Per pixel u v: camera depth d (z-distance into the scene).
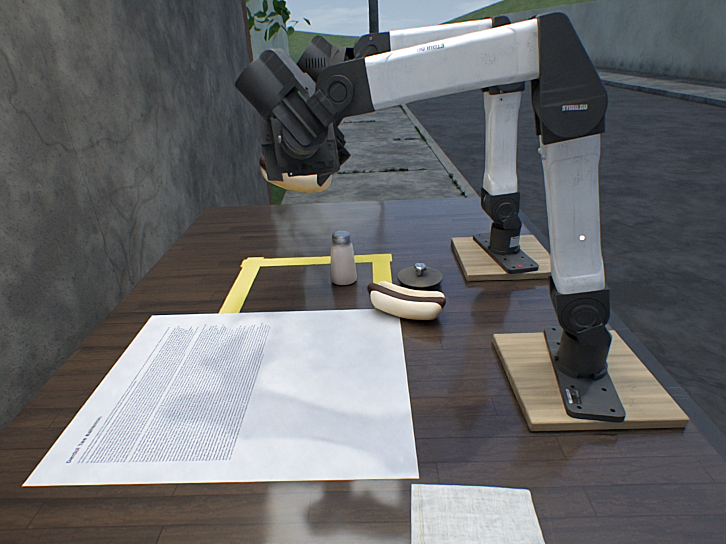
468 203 1.393
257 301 0.920
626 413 0.594
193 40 1.966
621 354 0.701
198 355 0.768
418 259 1.062
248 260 1.094
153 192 1.515
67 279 1.051
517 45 0.469
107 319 0.883
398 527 0.486
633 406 0.604
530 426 0.592
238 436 0.607
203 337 0.814
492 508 0.496
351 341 0.786
